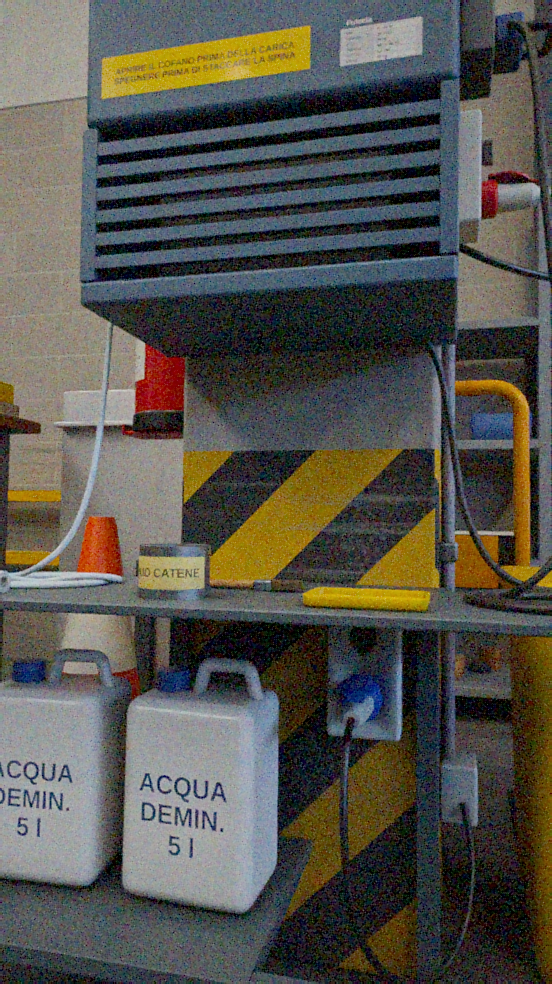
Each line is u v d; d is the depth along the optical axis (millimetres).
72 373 3258
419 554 1024
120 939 784
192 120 854
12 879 902
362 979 1005
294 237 866
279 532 1076
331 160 860
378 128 865
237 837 825
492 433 2399
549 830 994
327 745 1041
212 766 837
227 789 830
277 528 1077
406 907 1002
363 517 1046
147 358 1290
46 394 3285
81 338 3257
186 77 847
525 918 1168
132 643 1352
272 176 815
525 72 2836
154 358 1283
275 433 1087
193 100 843
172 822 848
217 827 831
